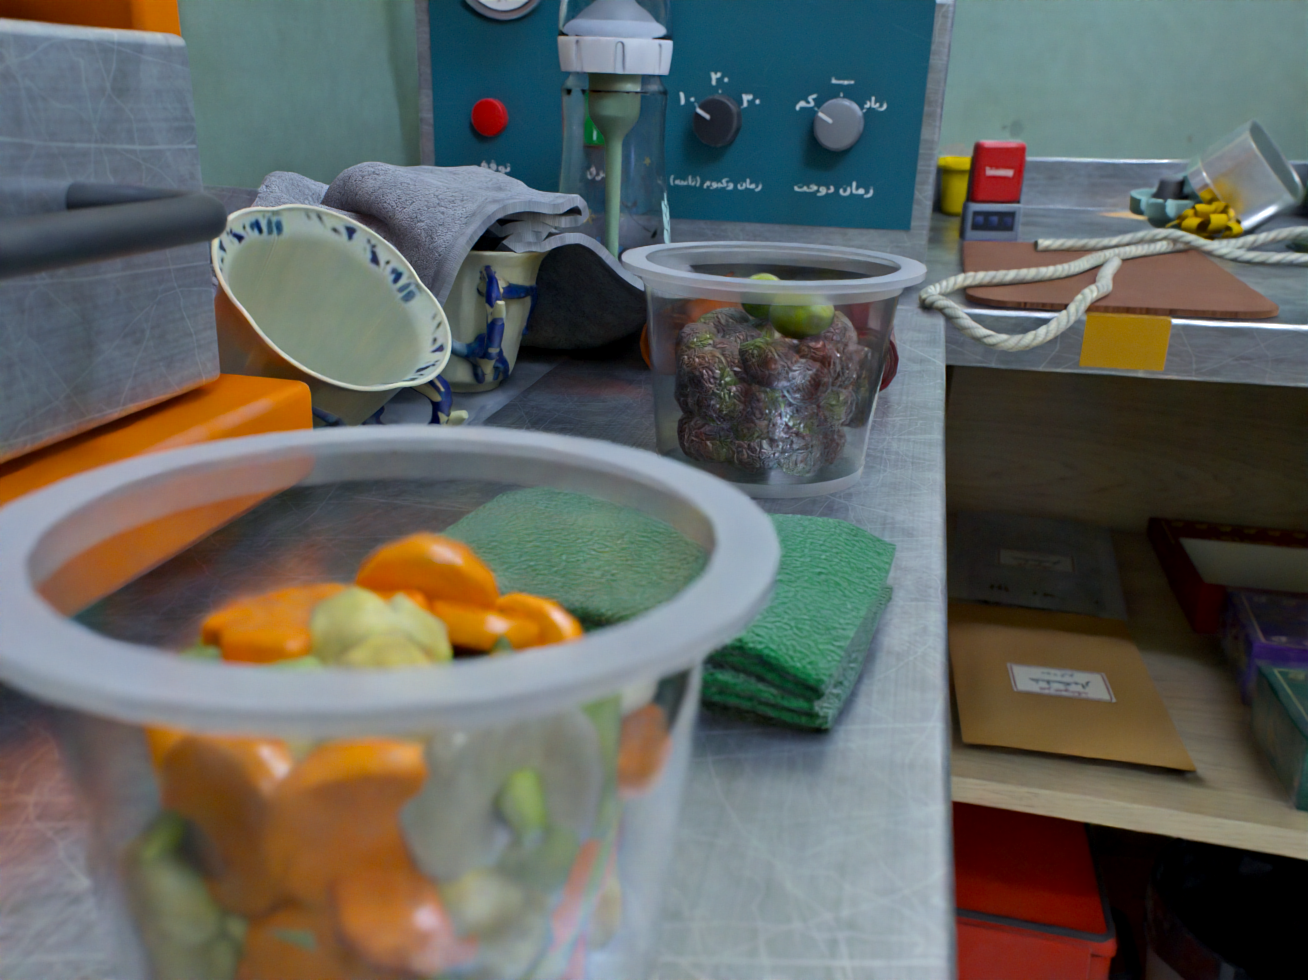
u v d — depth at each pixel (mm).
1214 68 1337
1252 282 894
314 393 394
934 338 684
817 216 862
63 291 294
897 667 299
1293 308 794
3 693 275
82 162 297
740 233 878
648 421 503
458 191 493
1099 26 1346
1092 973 1043
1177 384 1405
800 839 230
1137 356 761
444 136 900
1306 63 1320
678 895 214
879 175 846
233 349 396
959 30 1373
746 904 212
